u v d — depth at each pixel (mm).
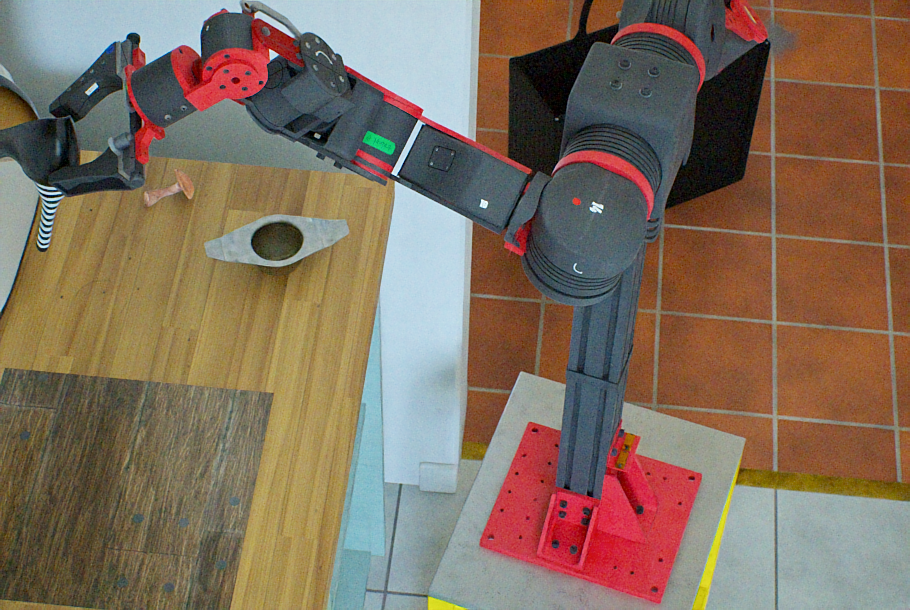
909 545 2932
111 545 1851
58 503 1881
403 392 2798
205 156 2439
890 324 3212
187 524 1868
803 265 3293
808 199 3393
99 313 2038
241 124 2386
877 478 3010
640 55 1835
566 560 2338
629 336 2119
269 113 1668
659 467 2437
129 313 2038
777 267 3289
